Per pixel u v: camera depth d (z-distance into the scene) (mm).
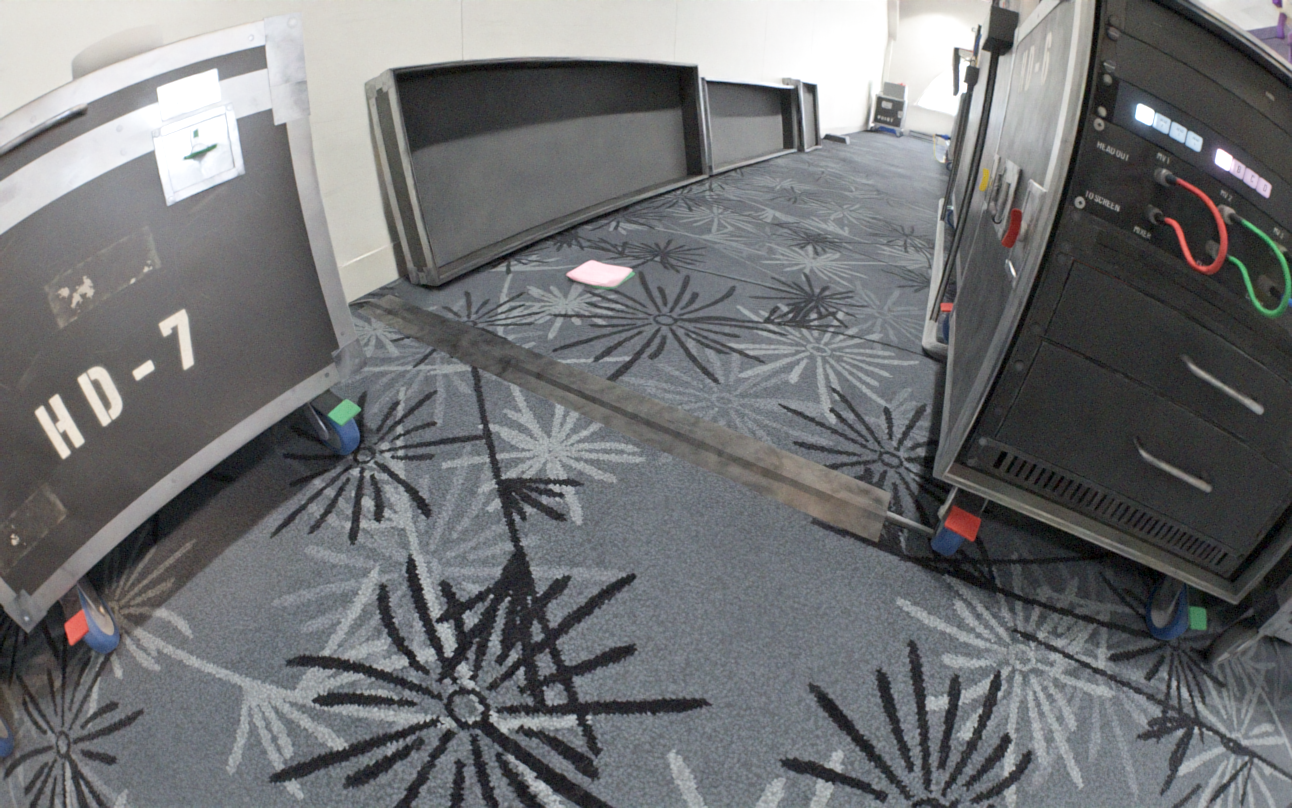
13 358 190
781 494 656
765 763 377
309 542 544
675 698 433
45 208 186
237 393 472
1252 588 286
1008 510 622
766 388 852
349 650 438
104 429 313
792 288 1201
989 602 501
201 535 518
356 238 1063
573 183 1572
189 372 405
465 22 1025
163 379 375
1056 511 436
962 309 699
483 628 484
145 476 372
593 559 567
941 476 490
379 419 751
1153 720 309
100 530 316
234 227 402
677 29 1817
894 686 430
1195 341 273
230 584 469
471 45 1082
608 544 585
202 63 279
